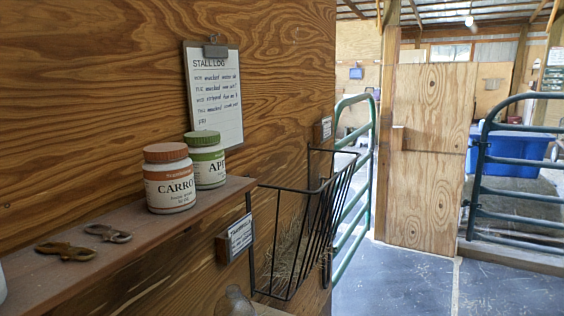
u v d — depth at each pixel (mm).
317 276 1895
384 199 3131
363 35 6658
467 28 9086
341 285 2625
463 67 2565
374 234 3264
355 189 4611
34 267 501
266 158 1240
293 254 1450
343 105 2088
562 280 2658
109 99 663
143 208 699
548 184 3012
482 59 9113
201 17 866
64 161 600
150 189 654
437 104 2706
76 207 628
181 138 845
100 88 645
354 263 2909
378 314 2320
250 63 1084
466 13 8355
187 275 919
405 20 9026
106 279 699
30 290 450
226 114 970
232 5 973
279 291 1462
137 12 700
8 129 523
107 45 649
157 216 660
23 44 529
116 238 562
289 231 1491
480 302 2421
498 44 8882
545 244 3170
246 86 1077
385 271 2791
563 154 5469
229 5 961
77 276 477
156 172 639
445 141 2748
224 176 821
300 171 1531
